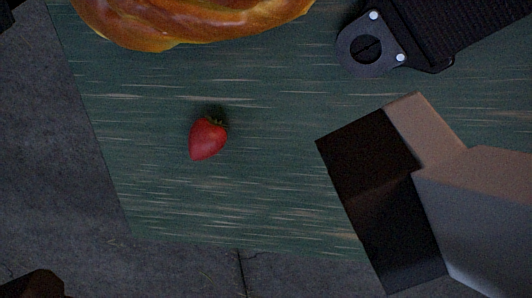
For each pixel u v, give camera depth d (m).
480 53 0.295
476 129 0.321
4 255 1.551
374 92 0.324
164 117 0.379
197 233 0.443
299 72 0.329
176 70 0.353
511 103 0.307
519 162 0.057
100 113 0.393
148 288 1.463
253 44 0.327
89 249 1.429
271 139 0.365
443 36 0.283
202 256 1.322
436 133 0.066
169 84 0.361
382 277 0.073
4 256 1.554
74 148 1.217
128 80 0.368
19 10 1.036
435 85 0.312
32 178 1.318
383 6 0.283
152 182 0.421
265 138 0.366
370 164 0.067
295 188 0.385
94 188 1.280
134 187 0.430
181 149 0.393
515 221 0.055
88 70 0.373
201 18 0.278
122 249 1.391
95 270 1.479
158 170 0.412
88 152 1.213
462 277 0.071
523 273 0.060
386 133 0.070
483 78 0.302
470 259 0.066
